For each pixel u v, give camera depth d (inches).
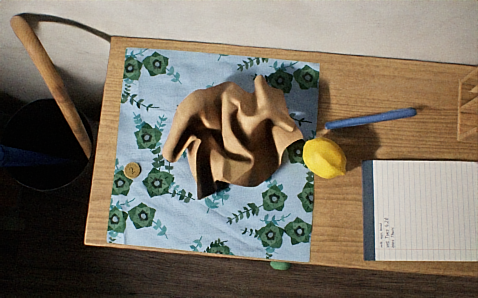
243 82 32.95
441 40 30.17
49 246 62.27
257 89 31.12
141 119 32.57
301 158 32.17
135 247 31.32
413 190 31.63
